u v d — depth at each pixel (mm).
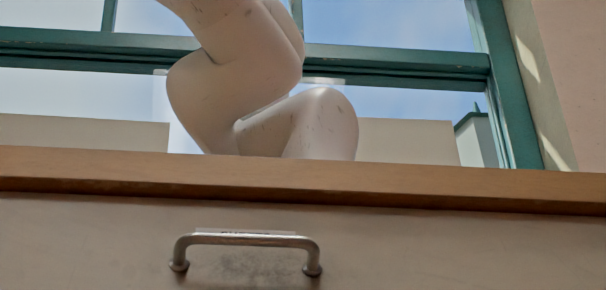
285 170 1085
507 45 2578
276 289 1005
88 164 1065
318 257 1010
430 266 1041
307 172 1086
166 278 1002
